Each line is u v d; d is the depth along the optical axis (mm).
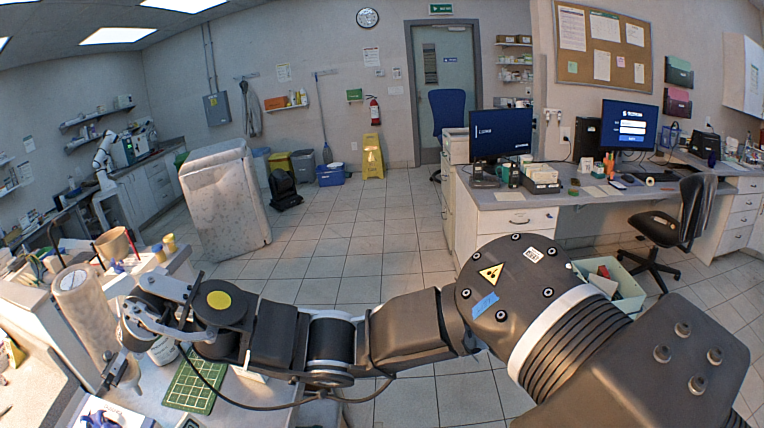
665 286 1492
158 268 280
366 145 4090
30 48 1274
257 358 272
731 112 1504
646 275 1759
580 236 2182
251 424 440
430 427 1153
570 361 158
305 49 3758
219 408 465
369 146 4088
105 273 849
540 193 1438
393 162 4475
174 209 4042
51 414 310
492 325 216
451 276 2139
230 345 292
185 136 4330
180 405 456
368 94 4043
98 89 2860
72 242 1440
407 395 1326
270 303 314
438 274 2177
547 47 1574
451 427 1137
